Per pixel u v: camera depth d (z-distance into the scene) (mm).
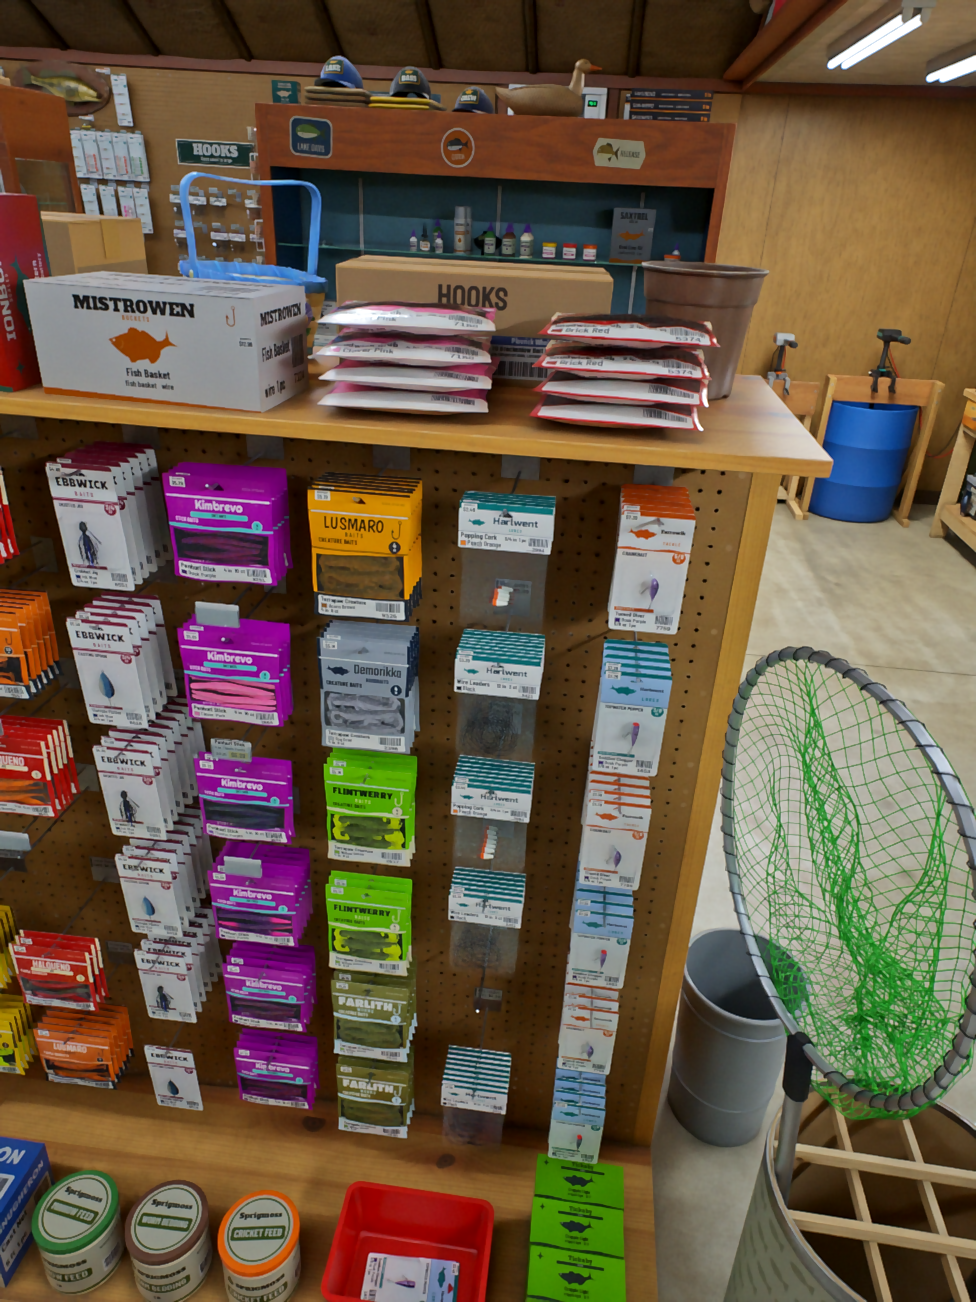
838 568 5091
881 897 2646
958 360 5875
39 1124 1776
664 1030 1639
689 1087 1896
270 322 1005
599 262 3681
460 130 3446
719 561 1230
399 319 961
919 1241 1093
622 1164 1752
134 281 1037
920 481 6243
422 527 1261
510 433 976
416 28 5159
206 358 989
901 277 5702
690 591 1254
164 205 6022
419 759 1439
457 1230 1590
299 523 1281
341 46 5395
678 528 1048
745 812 2985
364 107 3505
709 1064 1824
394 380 980
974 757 3361
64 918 1700
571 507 1221
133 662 1208
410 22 5112
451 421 1015
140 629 1234
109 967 1746
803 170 5509
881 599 4706
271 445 1233
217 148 5823
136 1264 1464
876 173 5473
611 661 1141
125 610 1221
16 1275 1539
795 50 4245
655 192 3852
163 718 1357
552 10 4925
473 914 1352
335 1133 1781
